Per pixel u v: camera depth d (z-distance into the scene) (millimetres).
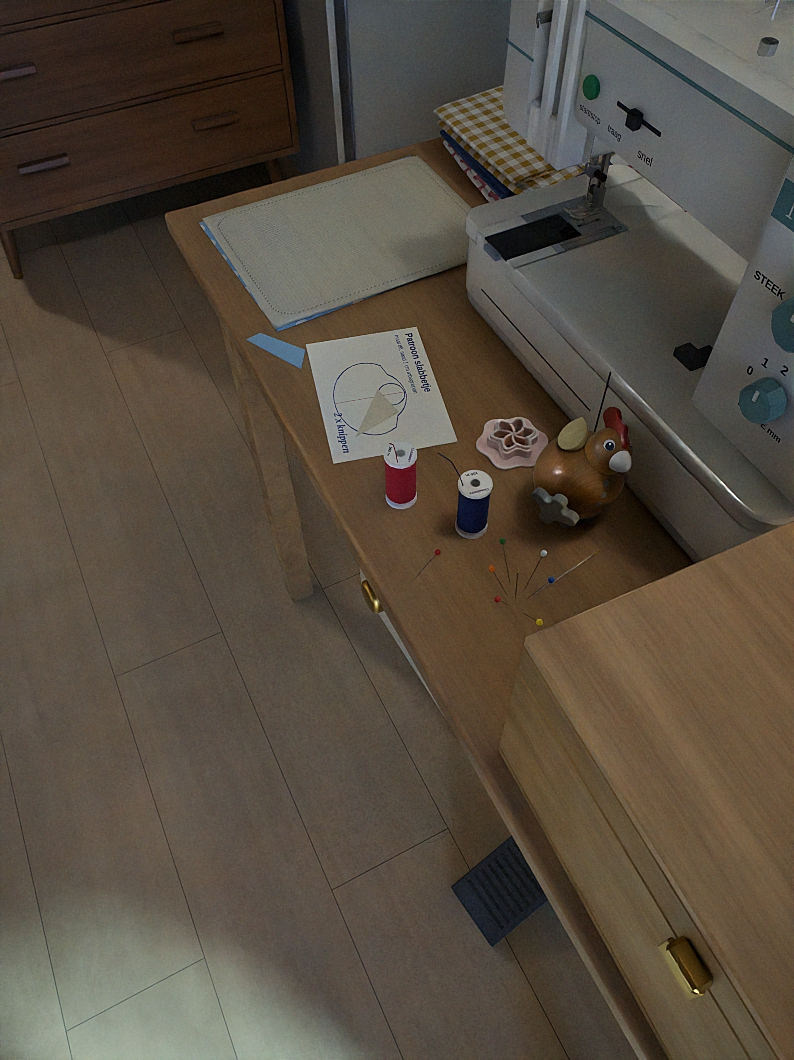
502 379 705
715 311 615
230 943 1112
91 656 1373
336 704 1318
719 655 379
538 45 573
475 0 1826
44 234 2091
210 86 1820
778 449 493
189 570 1474
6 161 1739
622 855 367
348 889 1152
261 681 1343
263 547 1503
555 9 538
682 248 662
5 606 1433
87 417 1704
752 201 455
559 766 406
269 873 1165
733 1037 323
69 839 1196
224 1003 1070
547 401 689
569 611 567
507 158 820
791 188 414
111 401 1731
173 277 1981
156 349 1827
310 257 803
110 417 1703
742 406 485
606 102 532
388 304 766
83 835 1199
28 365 1800
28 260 2026
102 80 1709
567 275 643
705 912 314
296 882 1158
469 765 1256
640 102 505
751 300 467
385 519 616
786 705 364
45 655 1375
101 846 1190
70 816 1216
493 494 630
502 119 859
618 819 356
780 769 347
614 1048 1036
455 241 817
